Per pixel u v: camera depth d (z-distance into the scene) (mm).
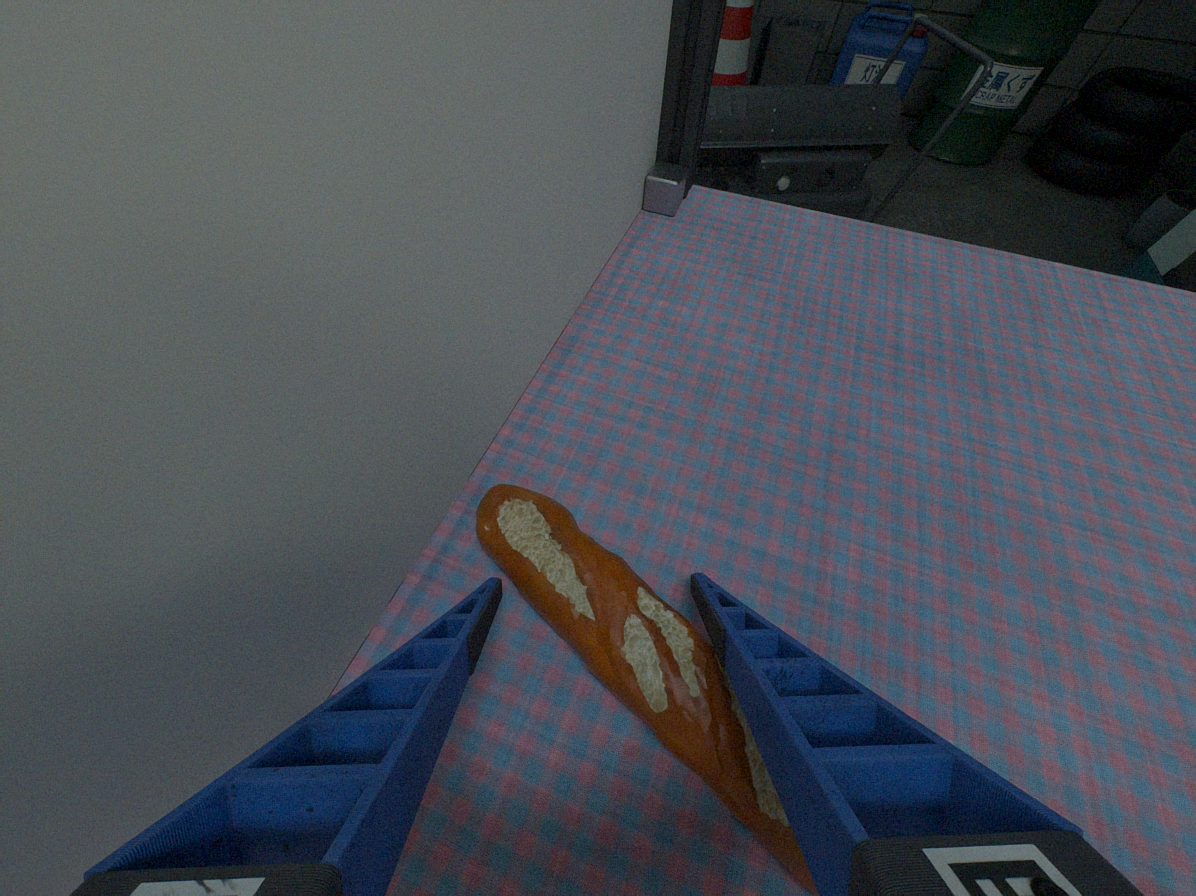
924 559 203
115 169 69
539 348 252
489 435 226
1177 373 274
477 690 169
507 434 235
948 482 226
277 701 140
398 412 152
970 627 187
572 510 211
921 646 182
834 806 75
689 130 329
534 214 197
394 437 154
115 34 64
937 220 1814
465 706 166
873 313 298
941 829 89
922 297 309
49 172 63
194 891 63
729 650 133
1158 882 144
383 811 81
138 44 67
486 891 138
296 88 89
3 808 81
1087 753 163
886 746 89
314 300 108
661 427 240
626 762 158
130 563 88
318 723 98
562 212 224
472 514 209
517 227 187
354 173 107
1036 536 211
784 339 281
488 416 218
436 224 140
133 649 94
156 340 81
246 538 111
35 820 87
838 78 2000
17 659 76
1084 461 236
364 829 74
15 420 67
